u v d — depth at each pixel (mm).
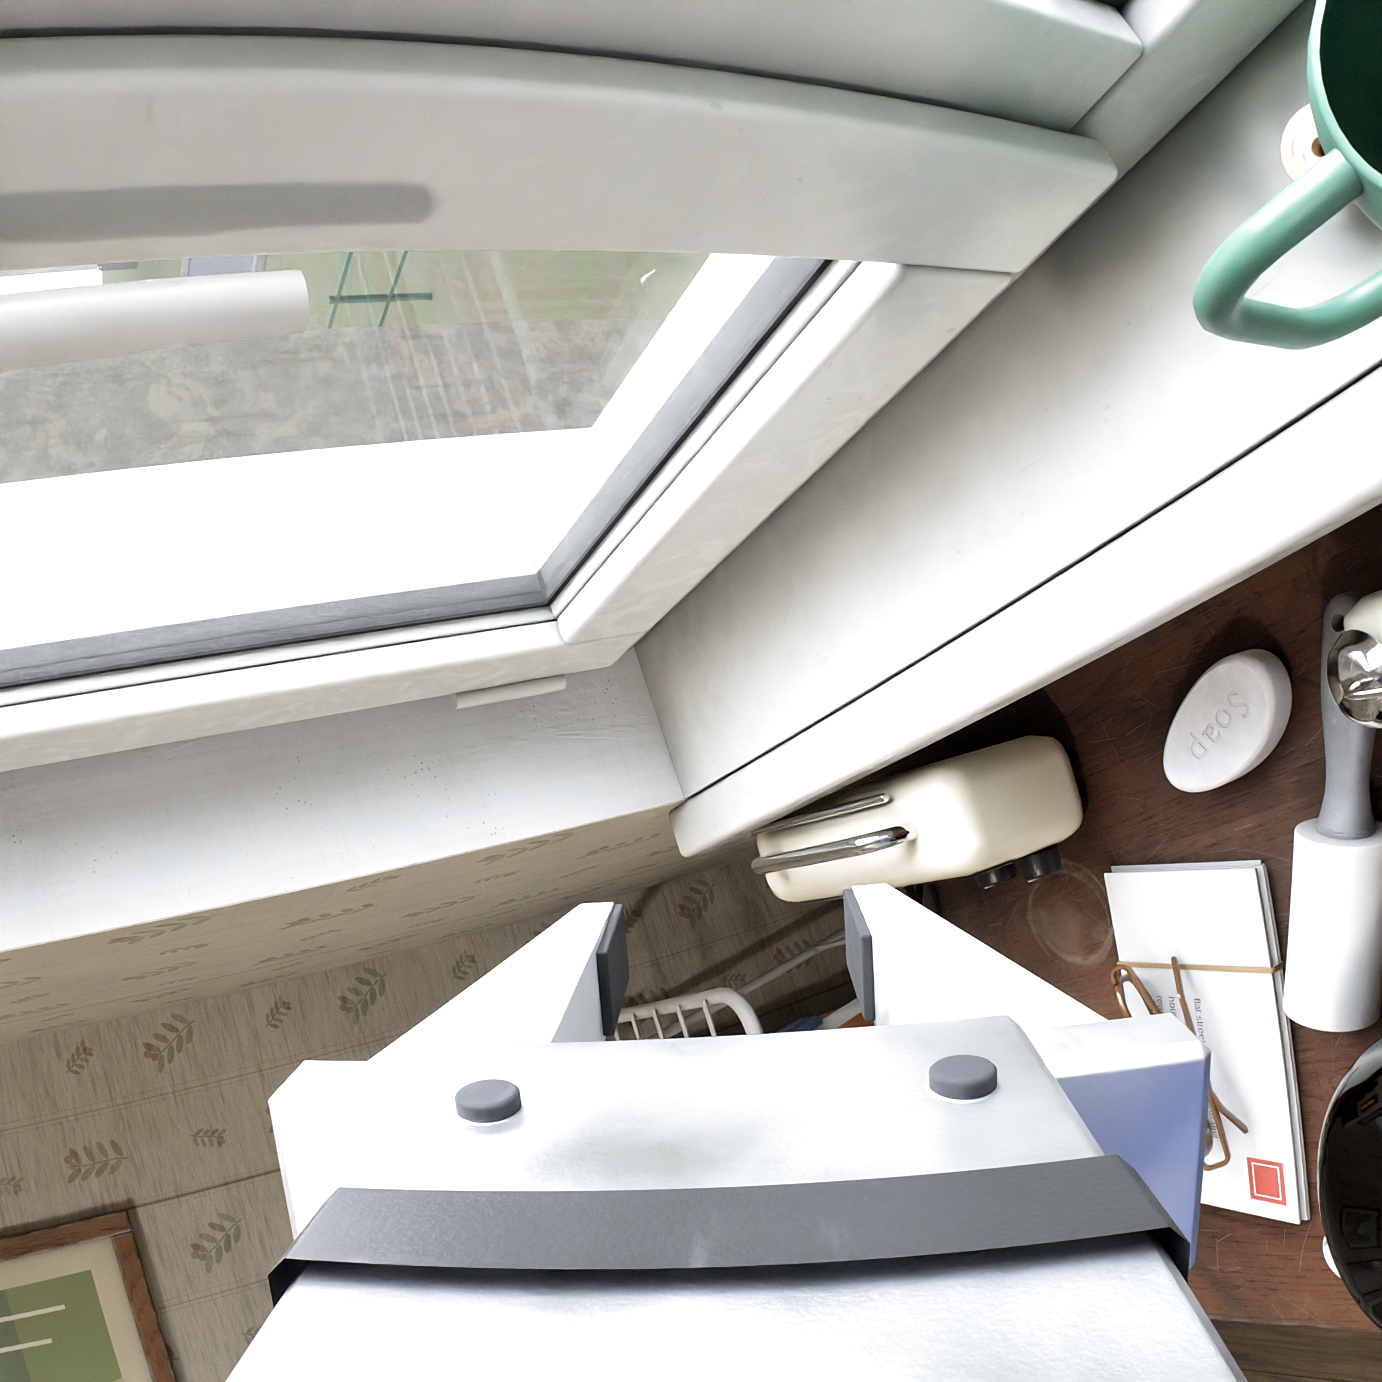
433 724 759
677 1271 67
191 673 607
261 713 646
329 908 812
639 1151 85
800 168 308
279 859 687
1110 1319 55
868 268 396
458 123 255
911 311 410
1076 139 346
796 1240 67
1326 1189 381
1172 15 306
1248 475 374
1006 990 144
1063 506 459
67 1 207
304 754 719
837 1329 59
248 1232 1267
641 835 940
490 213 292
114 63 211
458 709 770
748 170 303
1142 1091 108
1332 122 207
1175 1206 108
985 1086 87
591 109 263
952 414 510
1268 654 513
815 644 638
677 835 822
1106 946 656
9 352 210
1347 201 213
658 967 1598
